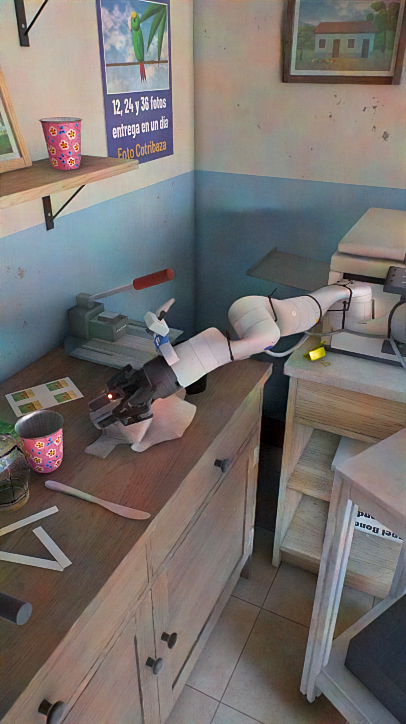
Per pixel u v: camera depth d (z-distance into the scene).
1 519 0.876
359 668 1.255
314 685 1.313
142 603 0.949
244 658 1.471
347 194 1.691
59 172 1.071
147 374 0.944
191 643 1.302
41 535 0.844
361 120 1.581
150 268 1.758
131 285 1.230
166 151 1.686
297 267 1.593
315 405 1.394
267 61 1.623
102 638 0.833
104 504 0.898
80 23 1.231
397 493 0.950
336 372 1.330
